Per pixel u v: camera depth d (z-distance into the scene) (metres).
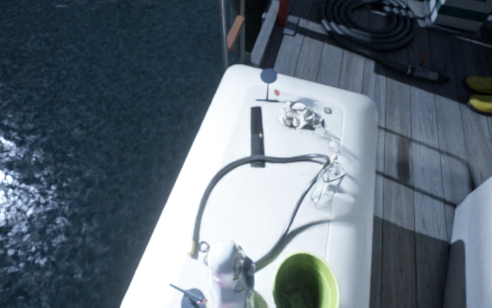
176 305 0.564
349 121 0.815
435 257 1.247
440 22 2.047
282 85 0.881
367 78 1.811
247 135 0.779
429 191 1.410
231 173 0.718
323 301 0.519
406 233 1.300
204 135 0.818
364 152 0.787
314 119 0.780
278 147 0.761
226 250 0.317
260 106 0.828
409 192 1.406
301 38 2.005
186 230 0.645
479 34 2.016
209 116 0.869
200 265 0.603
